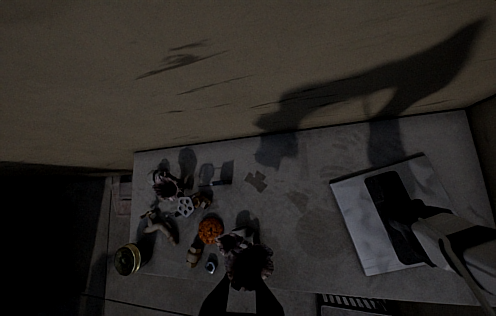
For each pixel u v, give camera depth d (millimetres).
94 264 1399
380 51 202
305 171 454
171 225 545
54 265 1533
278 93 287
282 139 484
